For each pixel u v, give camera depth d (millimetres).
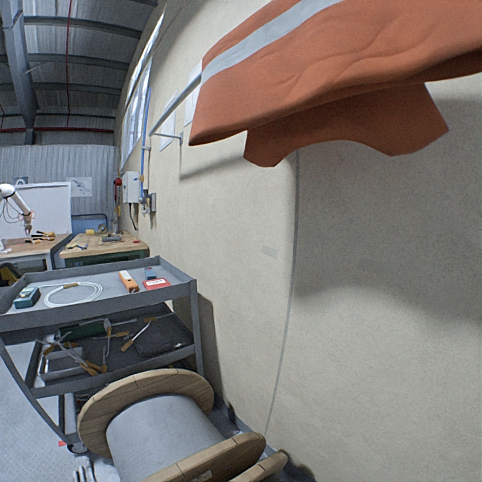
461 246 174
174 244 1020
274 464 274
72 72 2924
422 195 219
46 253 1053
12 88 2091
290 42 176
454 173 171
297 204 417
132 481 218
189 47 769
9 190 917
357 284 324
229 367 719
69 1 1044
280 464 317
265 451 574
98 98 4347
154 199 1224
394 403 238
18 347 883
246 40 229
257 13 191
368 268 304
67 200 1930
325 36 132
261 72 224
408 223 244
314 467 373
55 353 530
